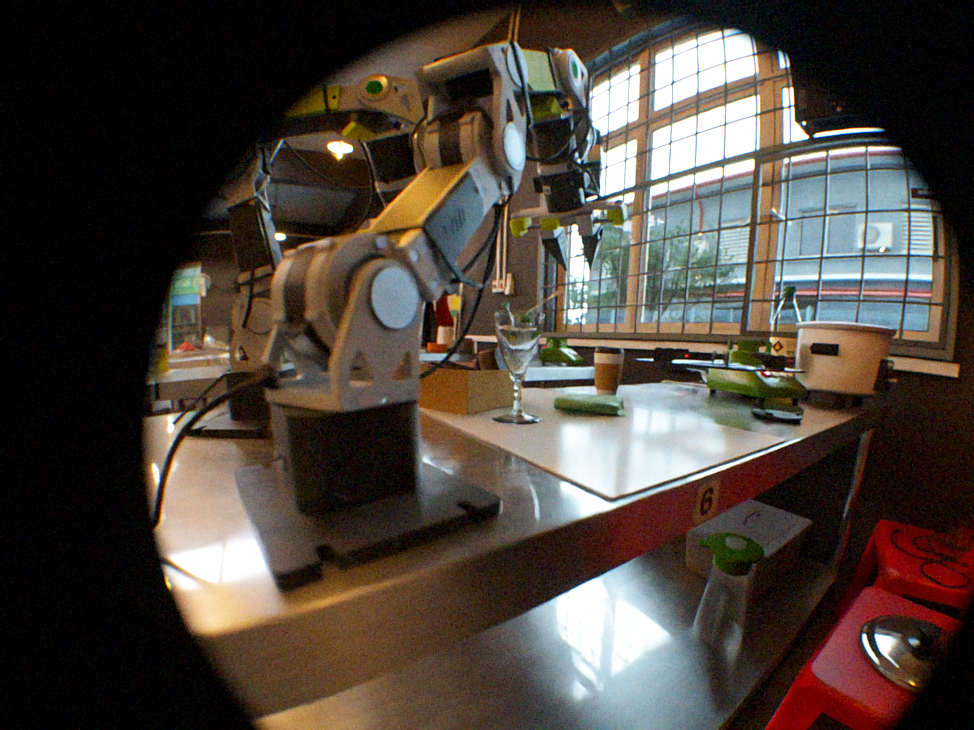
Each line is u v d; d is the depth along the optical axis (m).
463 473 0.311
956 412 1.034
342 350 0.191
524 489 0.283
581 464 0.340
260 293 0.398
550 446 0.395
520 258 2.752
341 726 0.626
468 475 0.307
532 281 2.671
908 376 1.137
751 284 1.476
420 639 0.181
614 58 1.912
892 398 1.184
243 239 0.374
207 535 0.183
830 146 1.156
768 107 1.391
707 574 1.185
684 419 0.587
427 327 4.082
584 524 0.244
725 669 0.830
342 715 0.650
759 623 0.985
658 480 0.308
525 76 0.299
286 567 0.152
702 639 0.928
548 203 0.491
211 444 0.345
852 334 0.919
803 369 1.043
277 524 0.187
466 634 0.199
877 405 0.988
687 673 0.820
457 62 0.263
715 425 0.551
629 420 0.557
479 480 0.297
